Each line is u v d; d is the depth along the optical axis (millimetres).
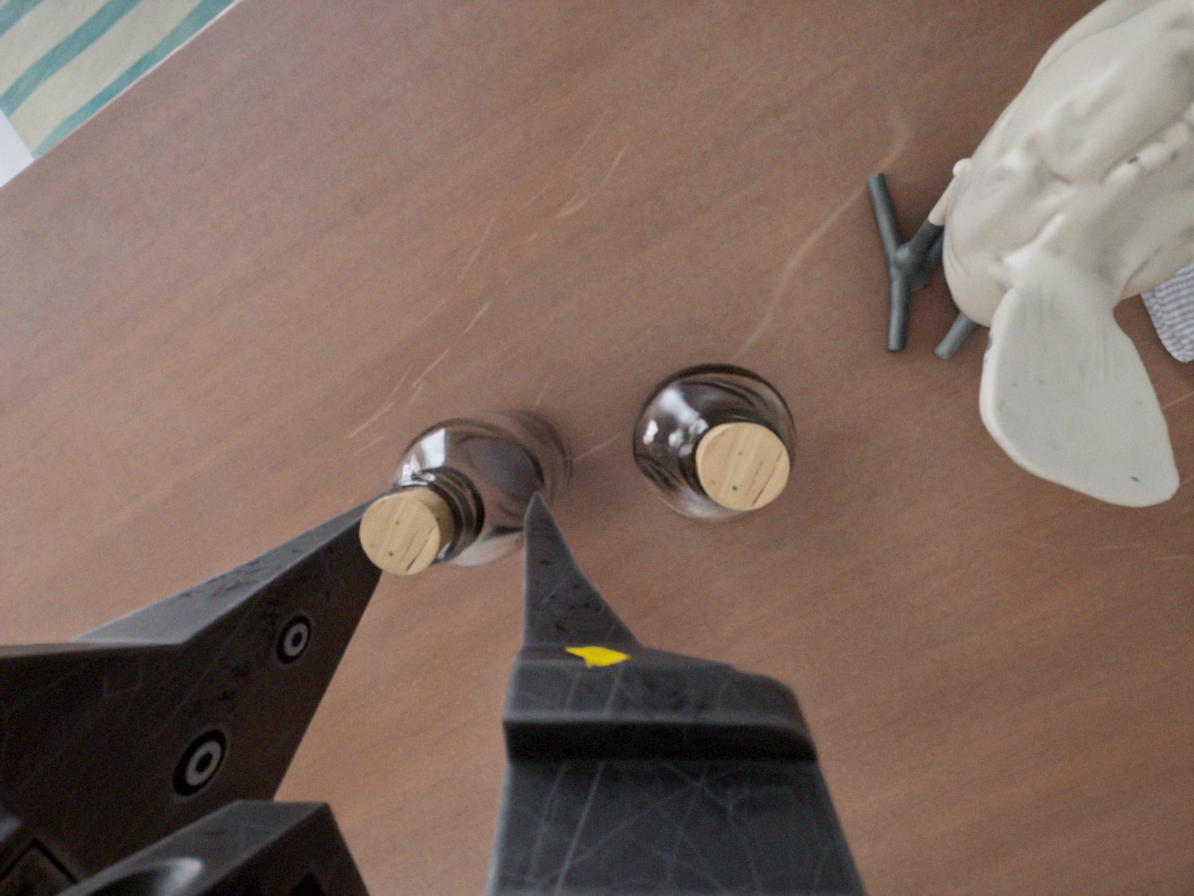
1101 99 100
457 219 186
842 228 176
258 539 206
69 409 206
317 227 190
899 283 172
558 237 184
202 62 187
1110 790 190
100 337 202
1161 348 173
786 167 176
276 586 87
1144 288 119
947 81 169
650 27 174
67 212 197
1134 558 180
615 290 184
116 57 921
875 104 171
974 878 198
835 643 192
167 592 212
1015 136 113
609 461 191
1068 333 109
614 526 194
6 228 200
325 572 99
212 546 208
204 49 187
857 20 169
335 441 199
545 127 180
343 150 187
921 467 183
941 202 148
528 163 182
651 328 185
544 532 103
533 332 188
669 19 173
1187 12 94
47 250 200
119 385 203
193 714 73
